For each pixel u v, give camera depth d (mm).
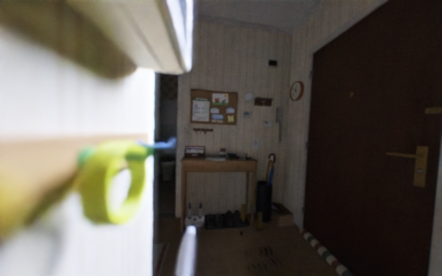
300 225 1728
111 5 144
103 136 174
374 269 993
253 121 1982
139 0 138
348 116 1201
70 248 151
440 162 722
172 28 182
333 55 1358
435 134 748
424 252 774
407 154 807
